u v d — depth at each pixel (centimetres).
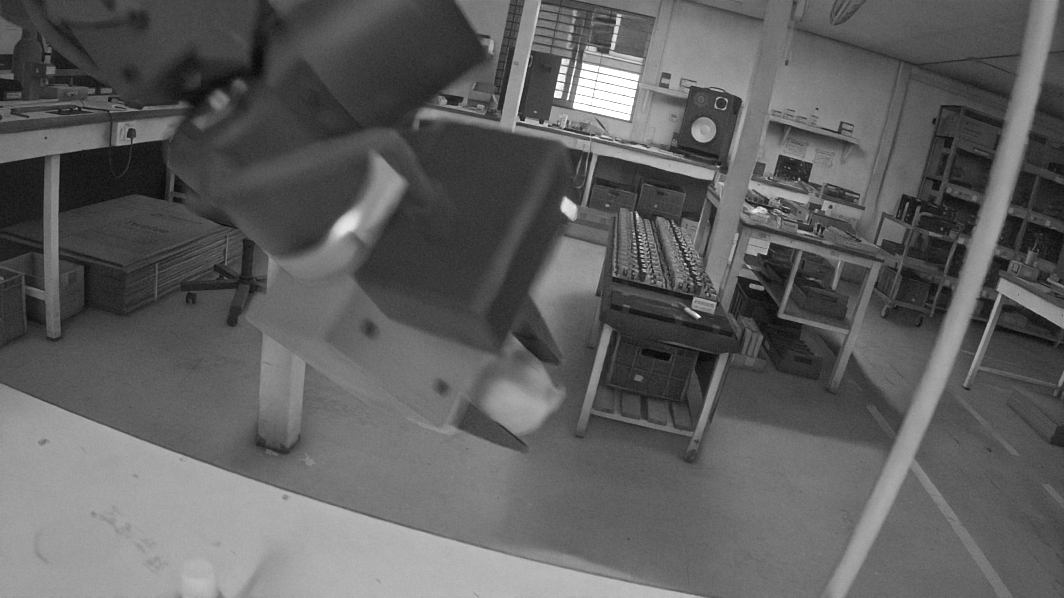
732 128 577.6
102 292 247.1
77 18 17.6
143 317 252.0
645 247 313.5
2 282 194.6
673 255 294.5
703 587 169.0
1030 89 40.3
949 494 242.2
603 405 233.9
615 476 217.0
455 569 53.6
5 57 240.0
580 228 556.9
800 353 342.7
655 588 55.8
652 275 262.0
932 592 177.6
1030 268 348.4
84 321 235.7
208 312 271.4
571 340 330.4
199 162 19.4
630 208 591.8
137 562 44.8
